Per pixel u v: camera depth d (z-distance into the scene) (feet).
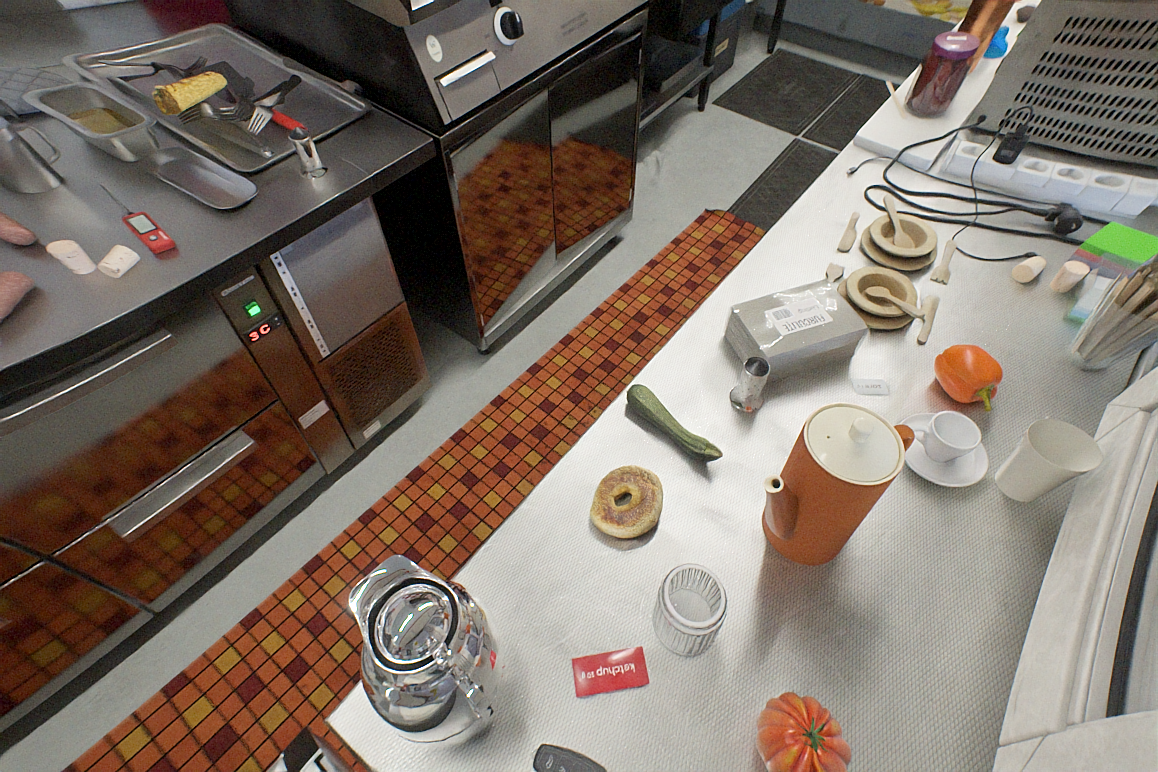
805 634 2.559
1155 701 2.073
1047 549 2.811
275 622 5.018
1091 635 2.147
